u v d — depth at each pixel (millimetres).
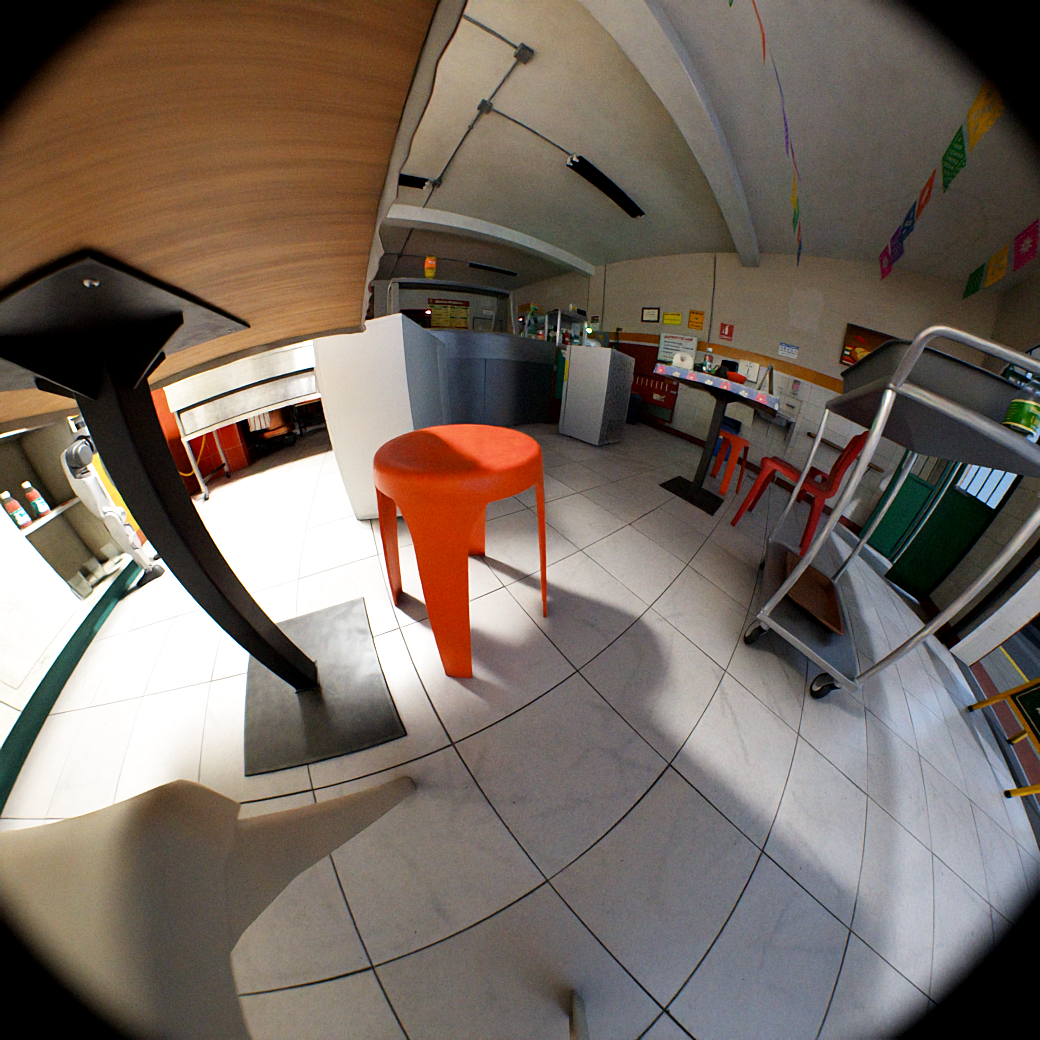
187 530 148
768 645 450
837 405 298
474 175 996
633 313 2918
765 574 542
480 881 115
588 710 410
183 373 189
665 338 2681
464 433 470
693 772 240
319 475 1349
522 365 2126
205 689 233
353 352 606
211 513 880
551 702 432
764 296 1240
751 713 303
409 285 1450
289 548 754
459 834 187
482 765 309
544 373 2297
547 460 1630
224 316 114
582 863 137
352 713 347
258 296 122
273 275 101
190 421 739
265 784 151
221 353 221
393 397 721
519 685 468
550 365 2280
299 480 1281
